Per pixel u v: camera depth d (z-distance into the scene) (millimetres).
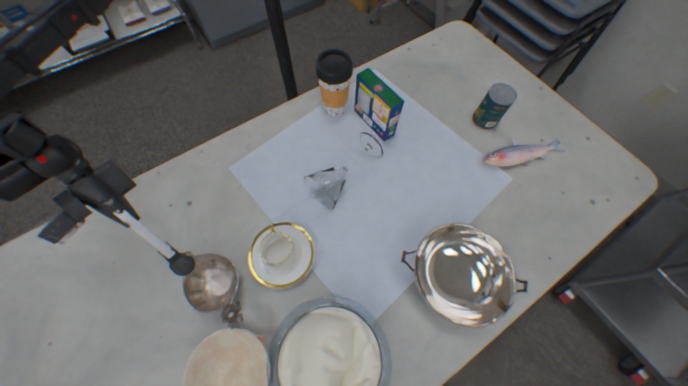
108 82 1789
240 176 691
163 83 1788
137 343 542
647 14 1175
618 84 1387
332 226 641
